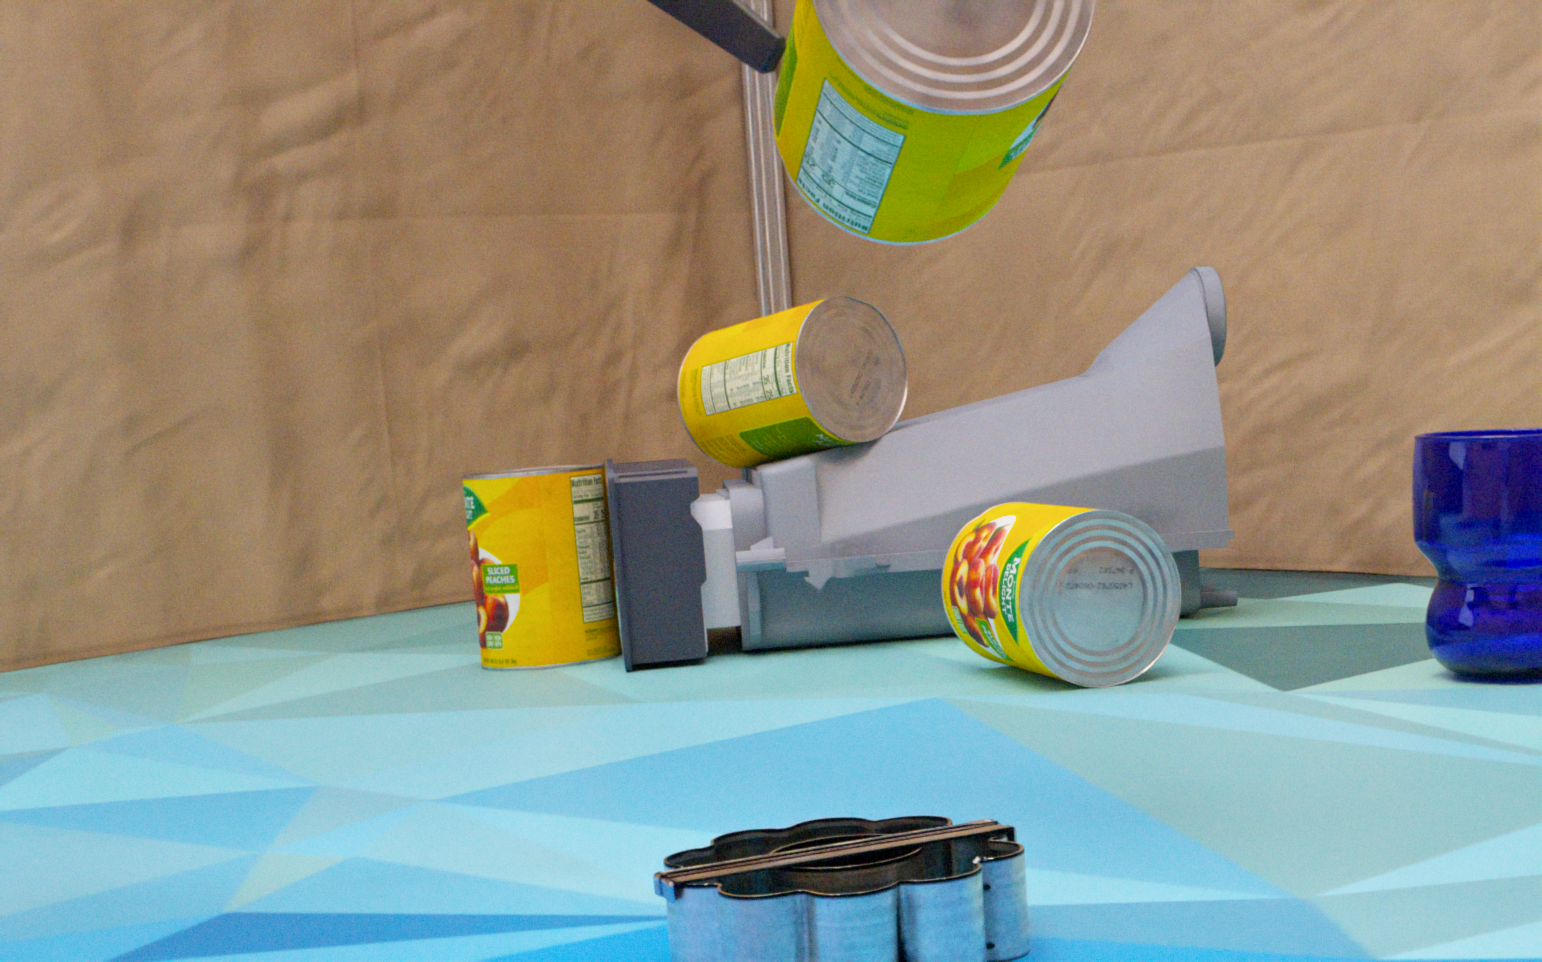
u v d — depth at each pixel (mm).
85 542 1372
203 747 947
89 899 648
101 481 1372
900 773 780
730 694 1005
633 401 1671
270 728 992
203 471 1430
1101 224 1499
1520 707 855
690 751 853
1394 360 1359
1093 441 1158
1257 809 686
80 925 614
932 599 1157
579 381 1633
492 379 1576
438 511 1566
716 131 1690
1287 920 549
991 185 622
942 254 1609
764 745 857
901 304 1649
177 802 810
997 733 854
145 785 855
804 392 1108
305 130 1439
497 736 922
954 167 590
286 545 1473
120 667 1310
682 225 1672
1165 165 1445
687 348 1691
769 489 1116
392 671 1181
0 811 817
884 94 548
